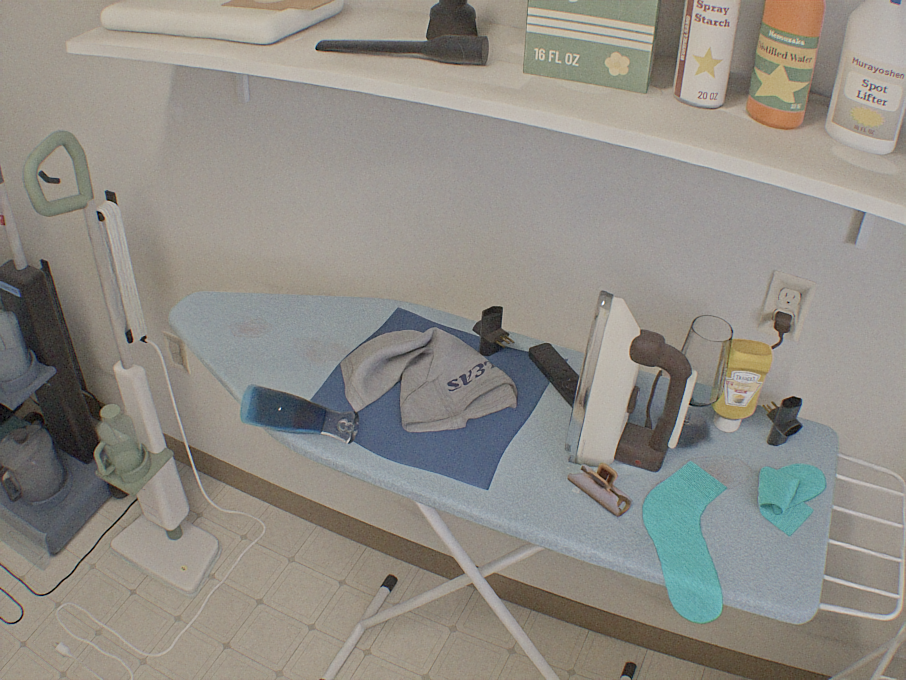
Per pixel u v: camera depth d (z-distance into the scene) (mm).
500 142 1211
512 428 1122
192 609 1790
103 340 2028
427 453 1077
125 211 1690
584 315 1321
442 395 1165
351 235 1442
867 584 1368
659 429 1032
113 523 1976
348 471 1065
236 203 1523
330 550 1974
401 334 1247
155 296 1808
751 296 1166
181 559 1872
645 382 1212
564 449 1092
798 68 785
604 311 968
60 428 1950
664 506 1006
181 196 1581
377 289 1487
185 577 1828
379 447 1082
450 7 989
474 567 1348
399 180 1330
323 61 941
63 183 1742
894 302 1060
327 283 1534
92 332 2034
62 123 1629
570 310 1328
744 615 1559
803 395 1216
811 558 931
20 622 1682
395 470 1050
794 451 1092
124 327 1598
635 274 1236
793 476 1033
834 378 1174
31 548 1876
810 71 794
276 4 1025
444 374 1192
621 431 1062
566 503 1012
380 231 1408
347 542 1999
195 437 2075
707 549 948
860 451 1221
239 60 953
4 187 1568
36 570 1821
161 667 1645
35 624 1686
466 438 1103
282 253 1543
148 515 1833
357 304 1350
